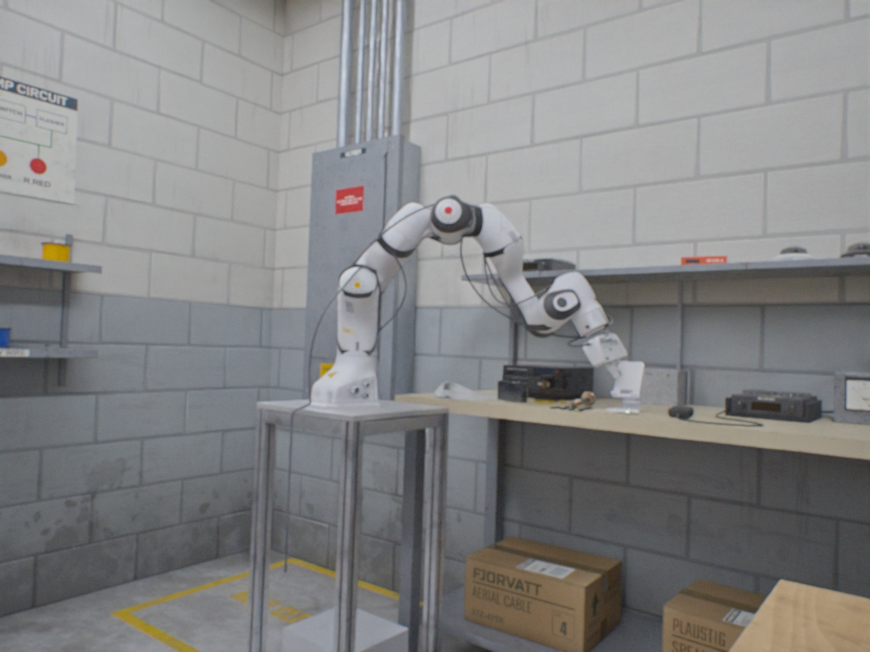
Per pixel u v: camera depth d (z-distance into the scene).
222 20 3.151
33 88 2.492
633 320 2.239
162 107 2.911
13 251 2.448
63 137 2.580
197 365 3.064
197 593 2.723
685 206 2.150
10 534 2.451
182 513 3.012
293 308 3.307
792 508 1.924
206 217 3.095
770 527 1.958
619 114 2.302
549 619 1.905
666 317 2.172
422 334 2.794
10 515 2.450
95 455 2.697
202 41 3.068
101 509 2.718
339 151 2.924
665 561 2.140
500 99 2.608
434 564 1.872
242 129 3.249
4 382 2.430
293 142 3.362
